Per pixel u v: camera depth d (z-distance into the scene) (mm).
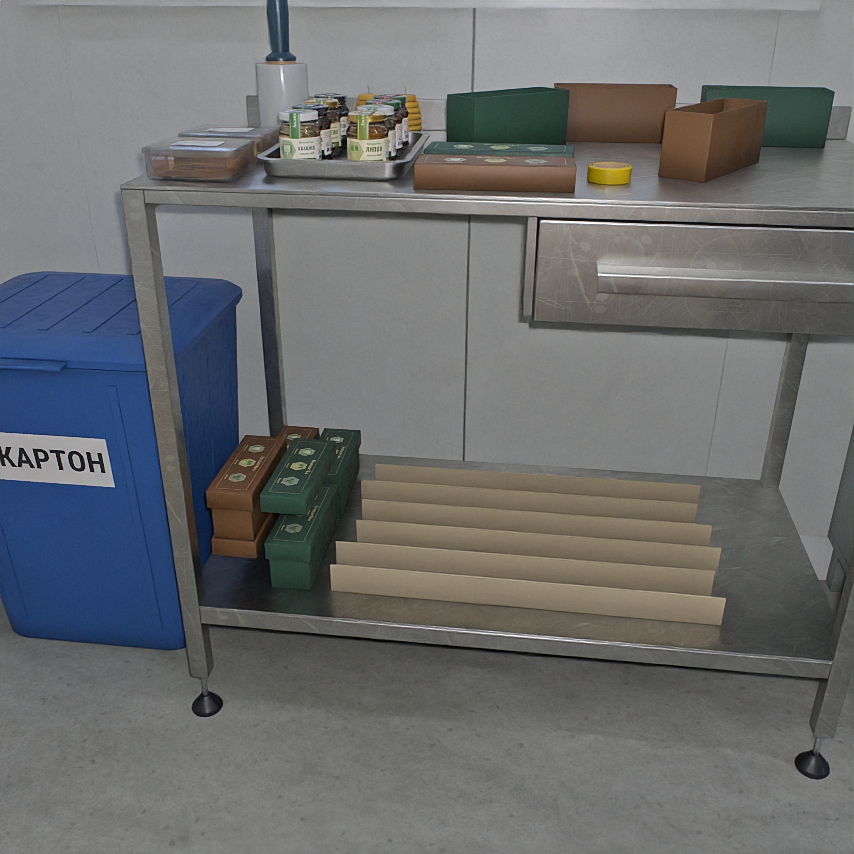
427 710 1502
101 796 1341
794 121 1371
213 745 1431
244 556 1414
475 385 1760
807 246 1041
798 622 1365
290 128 1130
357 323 1736
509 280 1659
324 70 1541
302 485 1387
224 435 1674
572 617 1374
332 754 1415
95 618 1615
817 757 1377
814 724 1350
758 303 1077
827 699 1318
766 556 1522
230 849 1260
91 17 1552
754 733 1458
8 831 1285
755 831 1289
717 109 1255
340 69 1536
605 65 1480
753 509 1658
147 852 1255
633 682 1564
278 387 1774
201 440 1552
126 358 1338
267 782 1366
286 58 1393
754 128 1218
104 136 1641
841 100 1457
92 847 1262
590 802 1334
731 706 1512
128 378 1360
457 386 1766
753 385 1686
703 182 1139
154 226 1155
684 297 1086
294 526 1442
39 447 1444
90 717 1485
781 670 1306
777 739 1446
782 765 1398
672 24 1440
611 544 1480
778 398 1659
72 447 1436
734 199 1051
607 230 1063
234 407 1716
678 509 1587
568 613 1383
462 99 1271
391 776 1377
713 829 1292
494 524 1573
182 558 1359
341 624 1375
